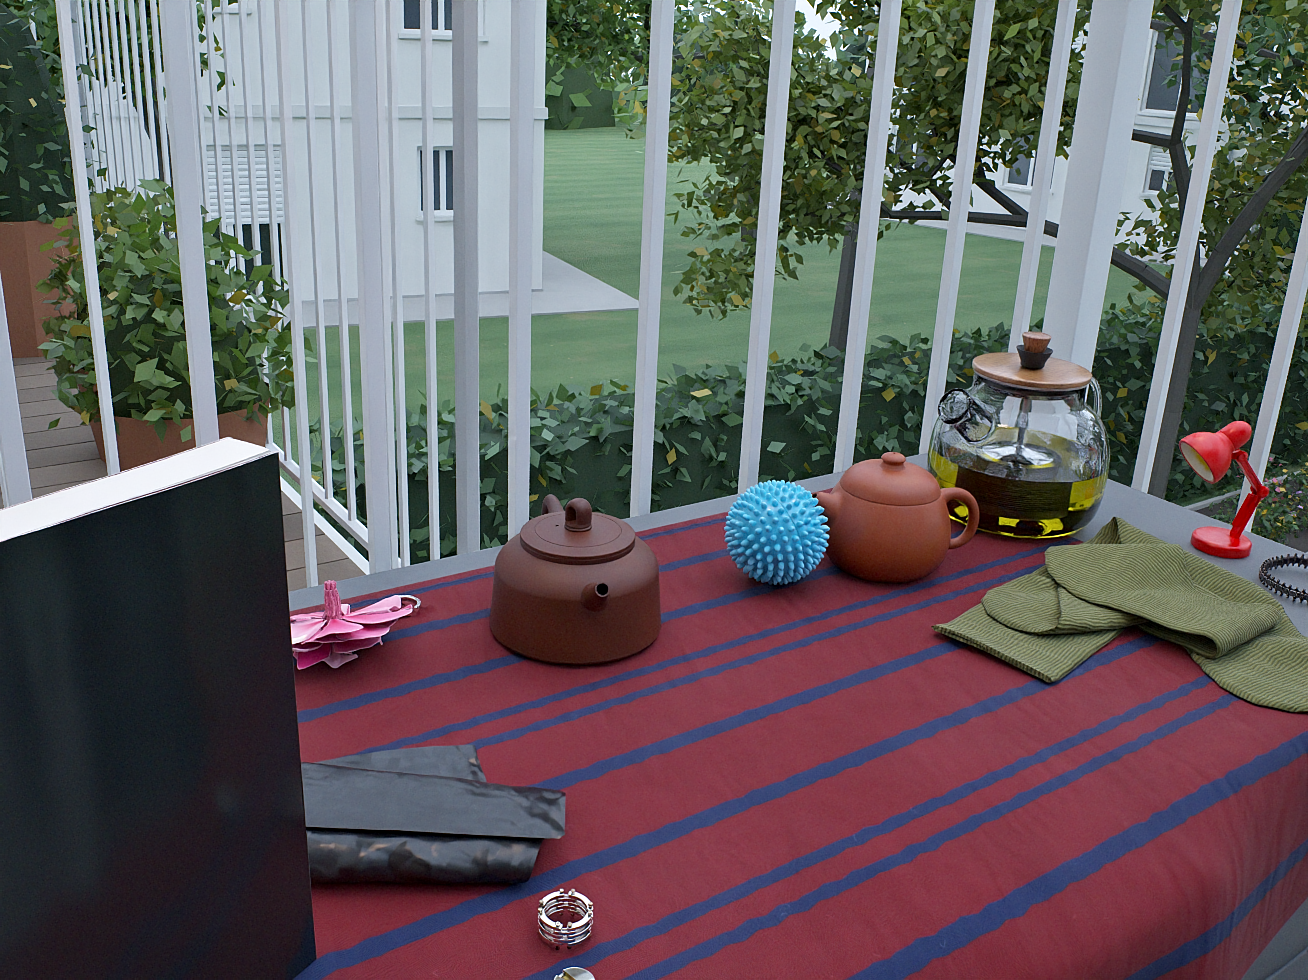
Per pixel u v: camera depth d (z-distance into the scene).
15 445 0.668
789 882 0.517
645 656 0.699
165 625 0.362
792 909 0.500
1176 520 0.942
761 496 0.776
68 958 0.360
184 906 0.394
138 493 0.347
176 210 0.686
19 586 0.319
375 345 0.775
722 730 0.628
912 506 0.785
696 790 0.577
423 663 0.679
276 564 0.396
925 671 0.696
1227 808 0.589
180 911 0.393
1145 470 1.151
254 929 0.425
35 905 0.345
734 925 0.490
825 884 0.516
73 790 0.348
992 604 0.766
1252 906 0.588
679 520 0.897
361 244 0.750
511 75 0.779
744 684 0.674
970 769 0.603
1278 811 0.614
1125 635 0.750
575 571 0.674
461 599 0.756
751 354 0.971
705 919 0.492
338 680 0.657
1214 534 0.893
